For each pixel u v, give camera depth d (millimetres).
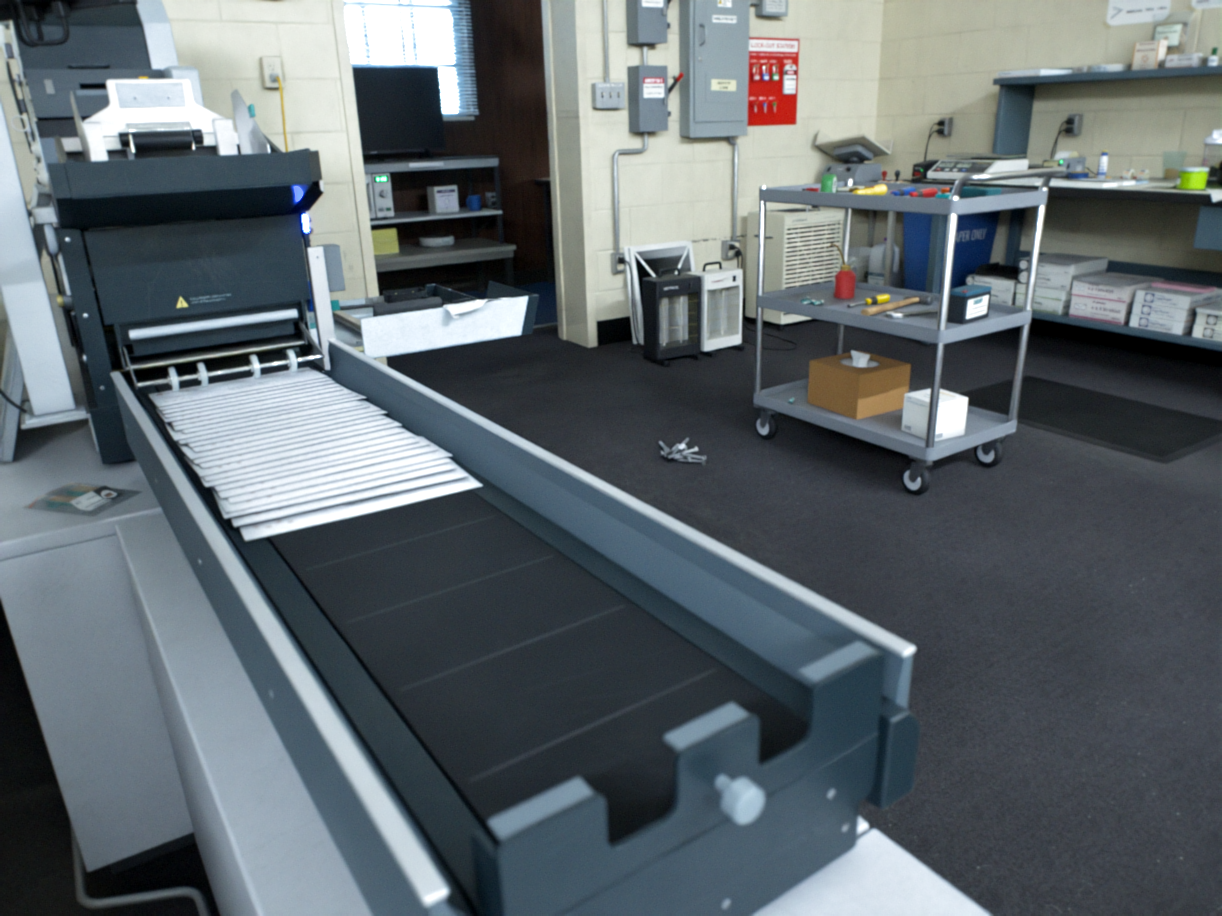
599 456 3067
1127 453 2943
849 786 543
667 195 4589
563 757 533
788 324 4969
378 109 5309
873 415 2923
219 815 672
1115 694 1726
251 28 3362
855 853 607
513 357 4433
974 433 2731
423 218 5457
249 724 760
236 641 737
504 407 3640
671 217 4641
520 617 688
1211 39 3671
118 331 1319
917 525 2474
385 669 626
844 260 2986
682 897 477
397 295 1971
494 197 6113
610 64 4207
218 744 736
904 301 2840
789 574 2229
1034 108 4390
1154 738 1600
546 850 407
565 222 4509
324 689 602
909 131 5043
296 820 651
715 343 4345
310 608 712
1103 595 2083
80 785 1263
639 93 4222
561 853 413
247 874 604
